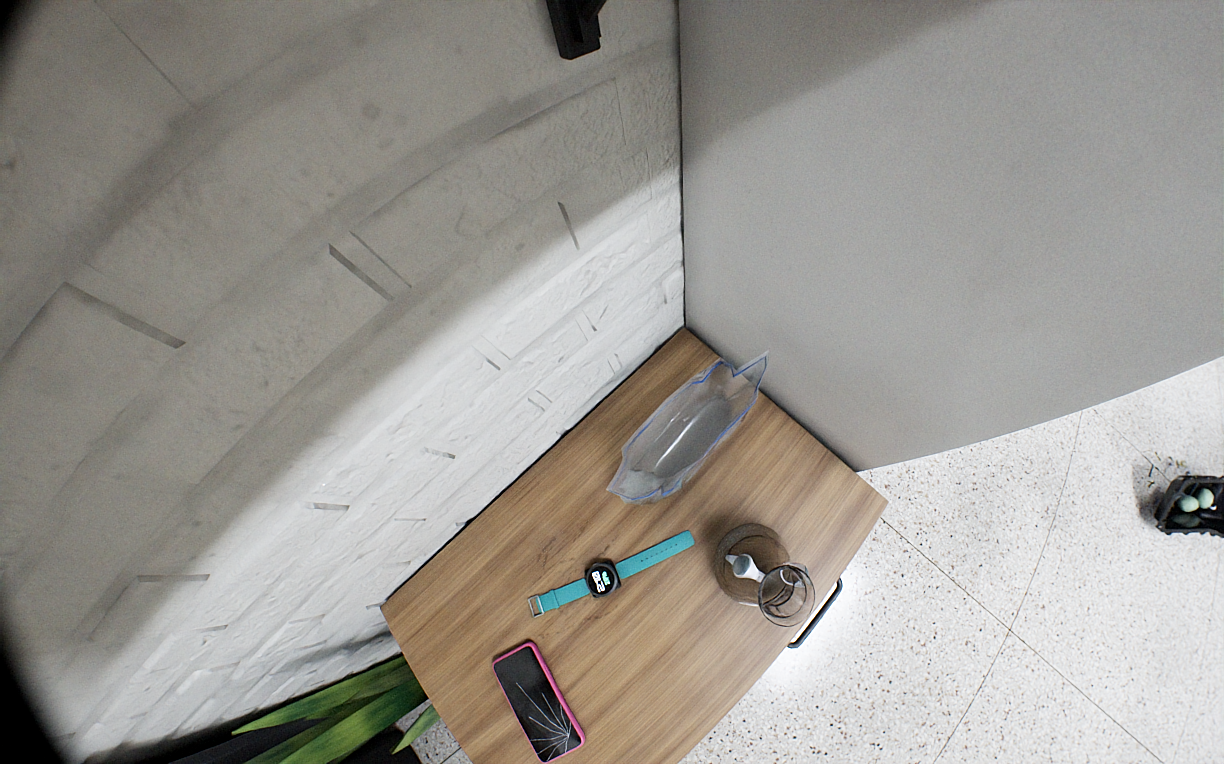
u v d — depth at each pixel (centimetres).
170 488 11.3
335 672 39.6
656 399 52.0
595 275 32.8
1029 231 13.3
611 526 43.4
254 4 6.3
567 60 17.3
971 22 9.8
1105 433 84.5
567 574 40.4
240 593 17.8
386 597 38.4
